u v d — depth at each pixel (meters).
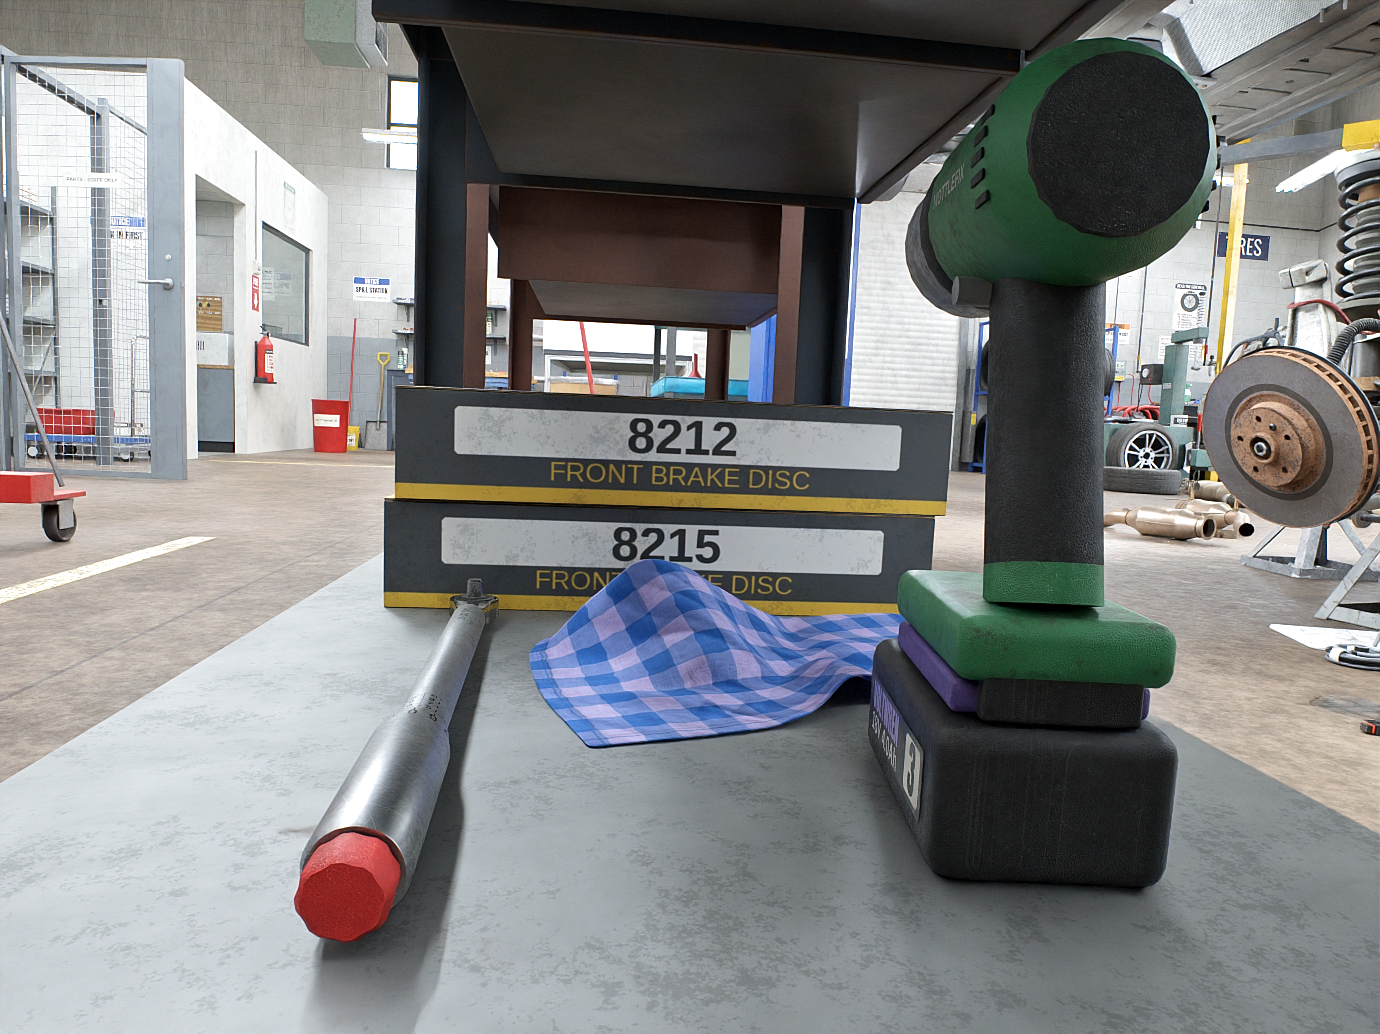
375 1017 0.194
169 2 9.063
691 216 1.280
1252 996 0.213
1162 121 0.234
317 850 0.218
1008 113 0.244
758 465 0.624
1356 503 1.672
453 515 0.607
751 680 0.463
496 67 0.672
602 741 0.368
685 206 1.278
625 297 1.470
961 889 0.261
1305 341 1.781
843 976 0.216
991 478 0.285
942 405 10.352
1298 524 1.788
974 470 10.550
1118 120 0.235
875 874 0.268
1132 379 10.631
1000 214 0.250
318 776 0.322
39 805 0.286
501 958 0.218
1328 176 10.536
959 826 0.259
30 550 2.260
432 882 0.252
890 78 0.661
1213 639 1.815
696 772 0.342
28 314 6.156
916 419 0.634
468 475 0.600
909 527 0.642
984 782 0.257
